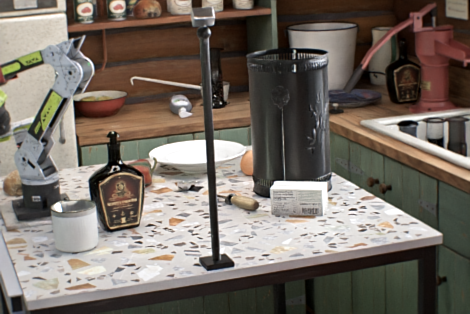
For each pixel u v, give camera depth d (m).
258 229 2.330
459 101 3.601
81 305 2.008
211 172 2.058
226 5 3.875
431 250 2.233
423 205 2.856
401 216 2.366
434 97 3.419
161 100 3.903
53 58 2.384
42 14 3.081
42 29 3.035
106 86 3.820
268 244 2.223
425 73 3.417
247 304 3.668
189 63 3.910
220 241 2.260
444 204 2.744
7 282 2.073
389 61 3.962
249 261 2.123
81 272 2.106
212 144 2.047
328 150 2.590
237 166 2.906
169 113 3.650
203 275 2.065
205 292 2.085
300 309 3.743
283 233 2.292
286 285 3.704
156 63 3.873
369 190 3.188
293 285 3.713
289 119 2.507
